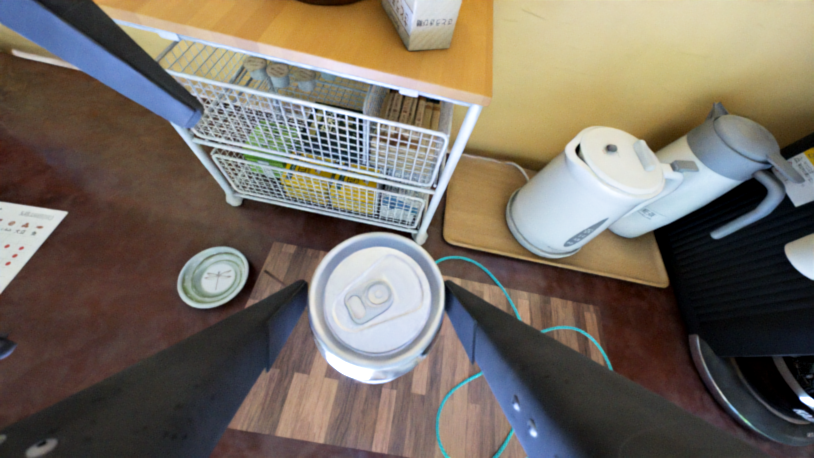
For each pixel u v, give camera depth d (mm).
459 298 116
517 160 667
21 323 377
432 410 399
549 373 63
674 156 464
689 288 526
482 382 426
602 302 523
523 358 70
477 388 421
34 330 376
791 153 425
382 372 114
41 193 464
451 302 122
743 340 436
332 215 501
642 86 472
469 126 277
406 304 122
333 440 367
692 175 446
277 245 481
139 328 395
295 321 114
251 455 348
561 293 519
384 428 381
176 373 58
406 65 247
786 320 394
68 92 570
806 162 407
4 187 460
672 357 492
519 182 629
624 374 465
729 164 409
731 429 449
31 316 383
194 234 470
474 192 595
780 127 497
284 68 422
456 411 403
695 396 465
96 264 425
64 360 365
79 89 577
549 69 472
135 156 523
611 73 462
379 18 277
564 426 51
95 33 74
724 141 408
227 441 351
